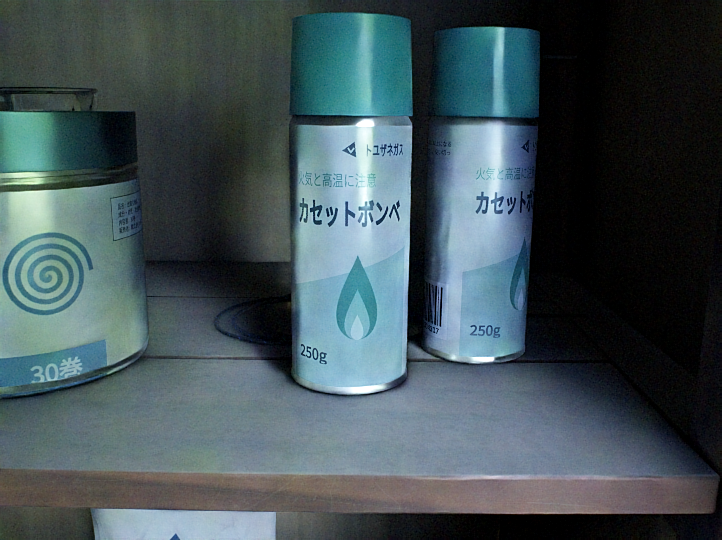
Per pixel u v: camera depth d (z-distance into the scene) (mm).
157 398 395
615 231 647
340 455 332
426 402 394
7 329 375
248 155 738
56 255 381
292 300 413
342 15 357
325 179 375
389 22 363
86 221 390
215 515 649
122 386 411
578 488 315
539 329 526
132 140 428
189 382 419
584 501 317
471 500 317
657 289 553
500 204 429
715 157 461
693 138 493
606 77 673
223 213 752
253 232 756
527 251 451
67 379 397
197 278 676
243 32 711
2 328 374
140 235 445
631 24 609
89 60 717
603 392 410
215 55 716
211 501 317
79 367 400
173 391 405
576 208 749
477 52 411
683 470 319
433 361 462
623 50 629
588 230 726
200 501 317
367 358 396
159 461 324
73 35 711
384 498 317
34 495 317
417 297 615
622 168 631
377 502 317
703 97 478
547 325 536
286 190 746
